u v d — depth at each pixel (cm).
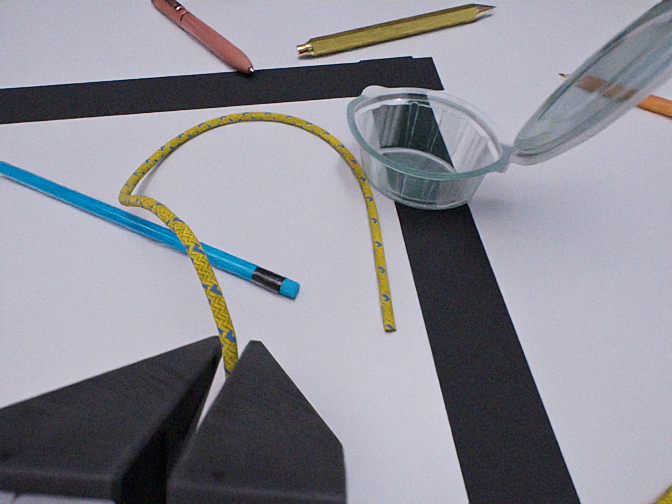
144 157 19.5
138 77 23.2
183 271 15.9
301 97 21.9
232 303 15.1
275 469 5.6
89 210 17.1
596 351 13.8
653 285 15.2
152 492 6.7
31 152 19.9
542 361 13.7
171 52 24.6
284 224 17.1
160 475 7.0
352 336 14.3
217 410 6.9
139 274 15.9
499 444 12.3
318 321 14.7
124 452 5.4
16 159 19.6
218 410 7.0
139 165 19.2
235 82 22.7
